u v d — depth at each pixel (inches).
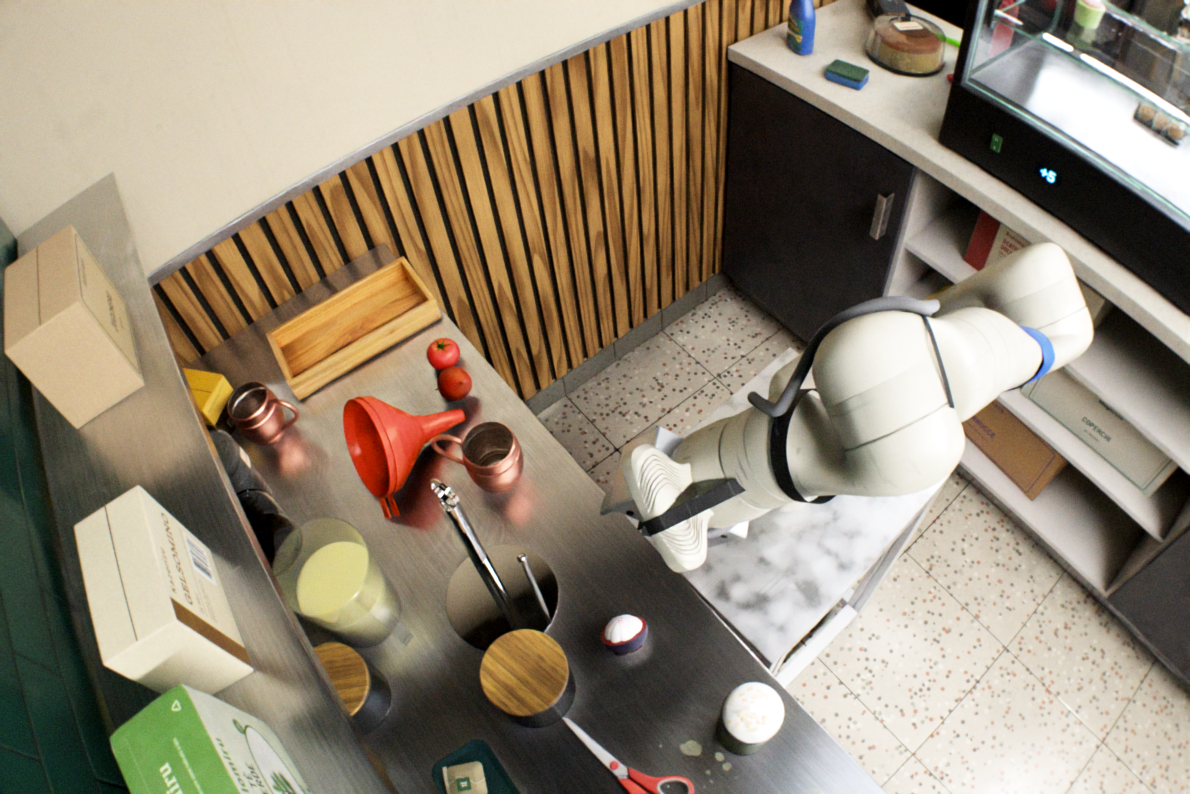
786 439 17.27
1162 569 56.07
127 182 42.34
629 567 41.43
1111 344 58.71
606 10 59.45
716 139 80.54
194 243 48.71
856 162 65.81
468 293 71.28
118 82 37.88
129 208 43.53
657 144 74.33
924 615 71.72
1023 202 54.17
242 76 43.53
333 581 37.73
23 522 22.67
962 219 69.52
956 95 54.31
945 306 26.53
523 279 74.45
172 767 14.53
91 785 16.83
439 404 49.34
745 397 53.06
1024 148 51.52
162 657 17.86
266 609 22.33
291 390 51.20
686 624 39.12
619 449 87.52
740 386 91.36
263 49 43.31
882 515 46.52
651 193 78.72
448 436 42.69
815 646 66.12
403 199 58.84
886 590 73.95
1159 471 56.35
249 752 16.62
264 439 47.02
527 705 33.43
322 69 47.15
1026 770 60.17
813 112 66.68
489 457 46.05
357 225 57.44
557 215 71.77
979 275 24.53
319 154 51.37
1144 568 58.17
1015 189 55.17
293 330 52.98
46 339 24.19
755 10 70.21
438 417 46.56
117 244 35.08
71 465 26.44
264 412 45.83
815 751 34.20
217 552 23.69
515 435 47.39
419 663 38.84
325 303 53.26
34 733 15.82
